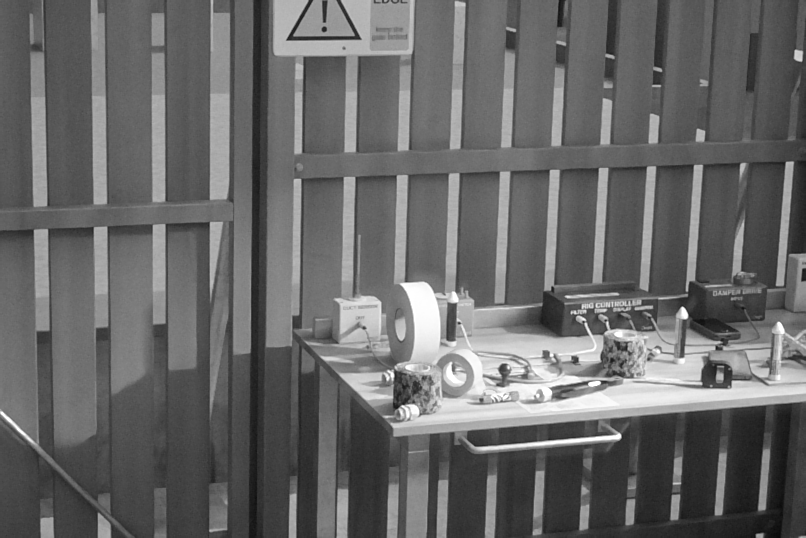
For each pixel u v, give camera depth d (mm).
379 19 3597
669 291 4078
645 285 5401
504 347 3554
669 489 4204
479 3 3760
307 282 3778
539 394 3197
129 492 3719
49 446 4830
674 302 3833
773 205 4116
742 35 3986
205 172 3612
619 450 4133
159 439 4930
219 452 4999
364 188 3771
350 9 3572
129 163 3555
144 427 3696
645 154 3941
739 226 4488
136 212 3541
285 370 3710
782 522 4122
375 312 3550
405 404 3111
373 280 3828
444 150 3788
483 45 3785
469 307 3605
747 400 3272
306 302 3788
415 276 3858
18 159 3480
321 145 3717
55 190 3519
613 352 3361
